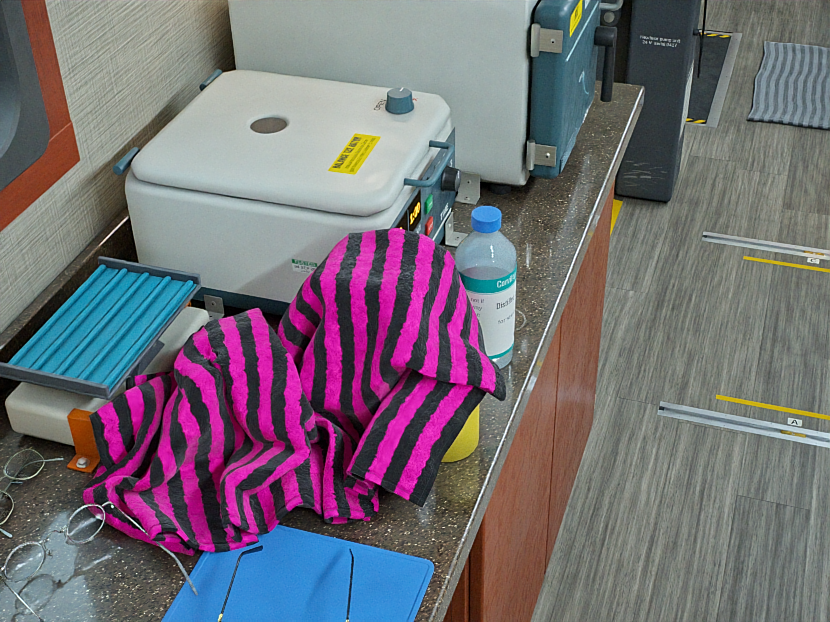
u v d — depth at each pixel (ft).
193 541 3.973
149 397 4.281
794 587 7.581
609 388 9.190
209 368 4.206
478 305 4.548
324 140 4.941
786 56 13.855
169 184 4.802
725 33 14.487
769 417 8.879
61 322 4.550
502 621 5.891
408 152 4.848
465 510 4.148
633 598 7.542
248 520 4.023
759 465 8.473
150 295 4.645
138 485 4.113
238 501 4.018
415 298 4.152
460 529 4.077
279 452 4.177
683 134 11.354
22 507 4.212
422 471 3.986
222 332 4.314
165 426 4.223
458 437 4.274
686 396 9.093
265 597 3.849
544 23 5.212
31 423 4.409
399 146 4.884
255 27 5.689
